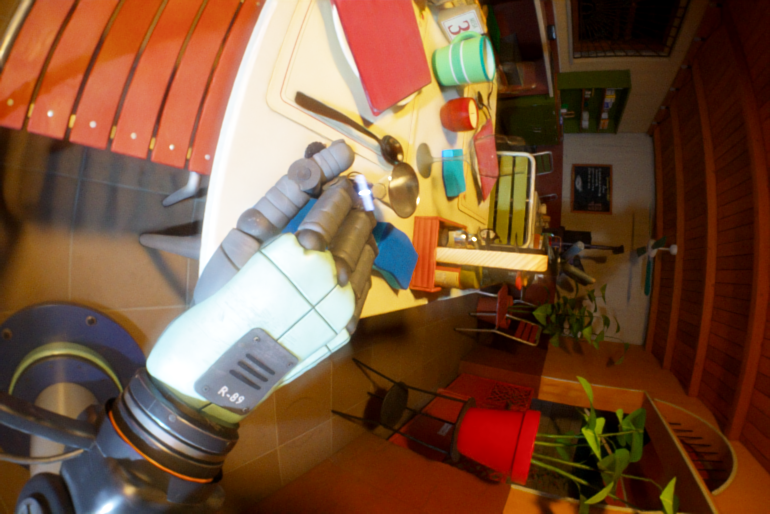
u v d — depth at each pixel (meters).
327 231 0.127
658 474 1.726
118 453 0.053
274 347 0.108
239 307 0.097
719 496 0.825
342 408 1.319
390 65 0.330
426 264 0.469
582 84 2.898
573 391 2.468
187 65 0.309
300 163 0.122
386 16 0.305
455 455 1.018
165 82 0.285
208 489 0.077
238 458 0.768
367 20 0.275
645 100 3.157
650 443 2.143
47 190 0.292
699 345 2.013
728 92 1.645
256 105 0.205
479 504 1.011
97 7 0.152
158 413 0.070
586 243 3.071
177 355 0.082
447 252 0.461
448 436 1.754
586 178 4.370
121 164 0.458
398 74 0.348
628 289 4.008
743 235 1.599
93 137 0.208
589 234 3.121
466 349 3.185
